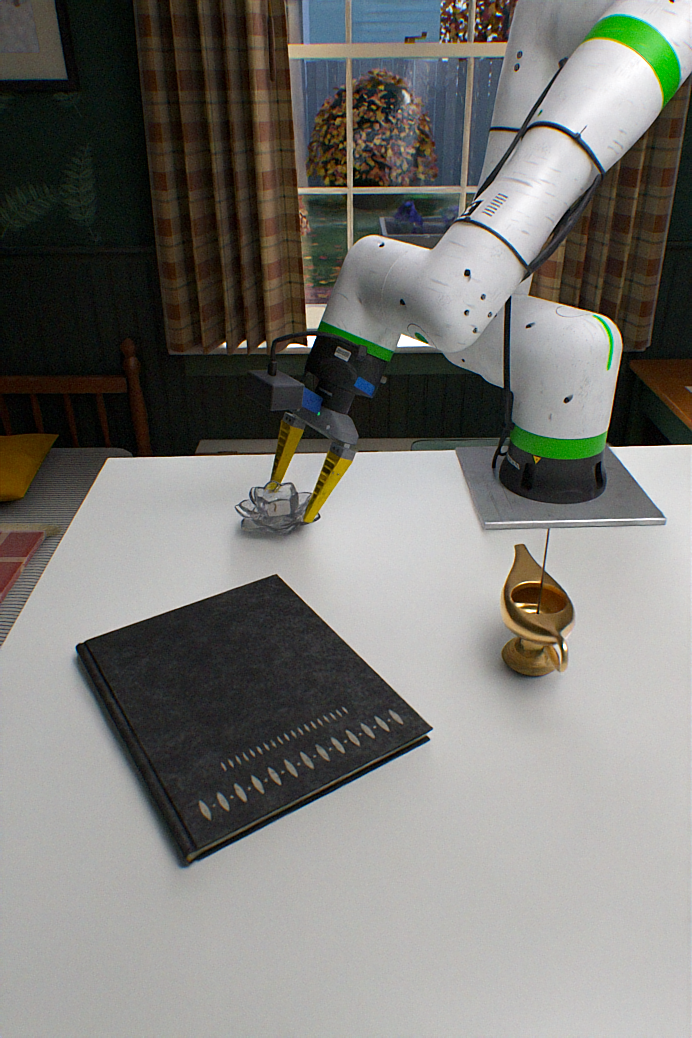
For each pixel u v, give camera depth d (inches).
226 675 30.11
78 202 81.59
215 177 74.59
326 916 21.98
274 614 33.56
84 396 92.20
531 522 40.78
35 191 81.07
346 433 38.29
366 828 24.57
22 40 74.19
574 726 28.38
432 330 33.68
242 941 21.36
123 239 83.44
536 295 82.18
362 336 37.29
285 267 82.40
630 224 76.72
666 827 24.51
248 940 21.38
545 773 26.46
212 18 70.64
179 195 78.67
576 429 40.65
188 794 25.07
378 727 27.61
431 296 33.25
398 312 35.01
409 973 20.55
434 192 85.86
